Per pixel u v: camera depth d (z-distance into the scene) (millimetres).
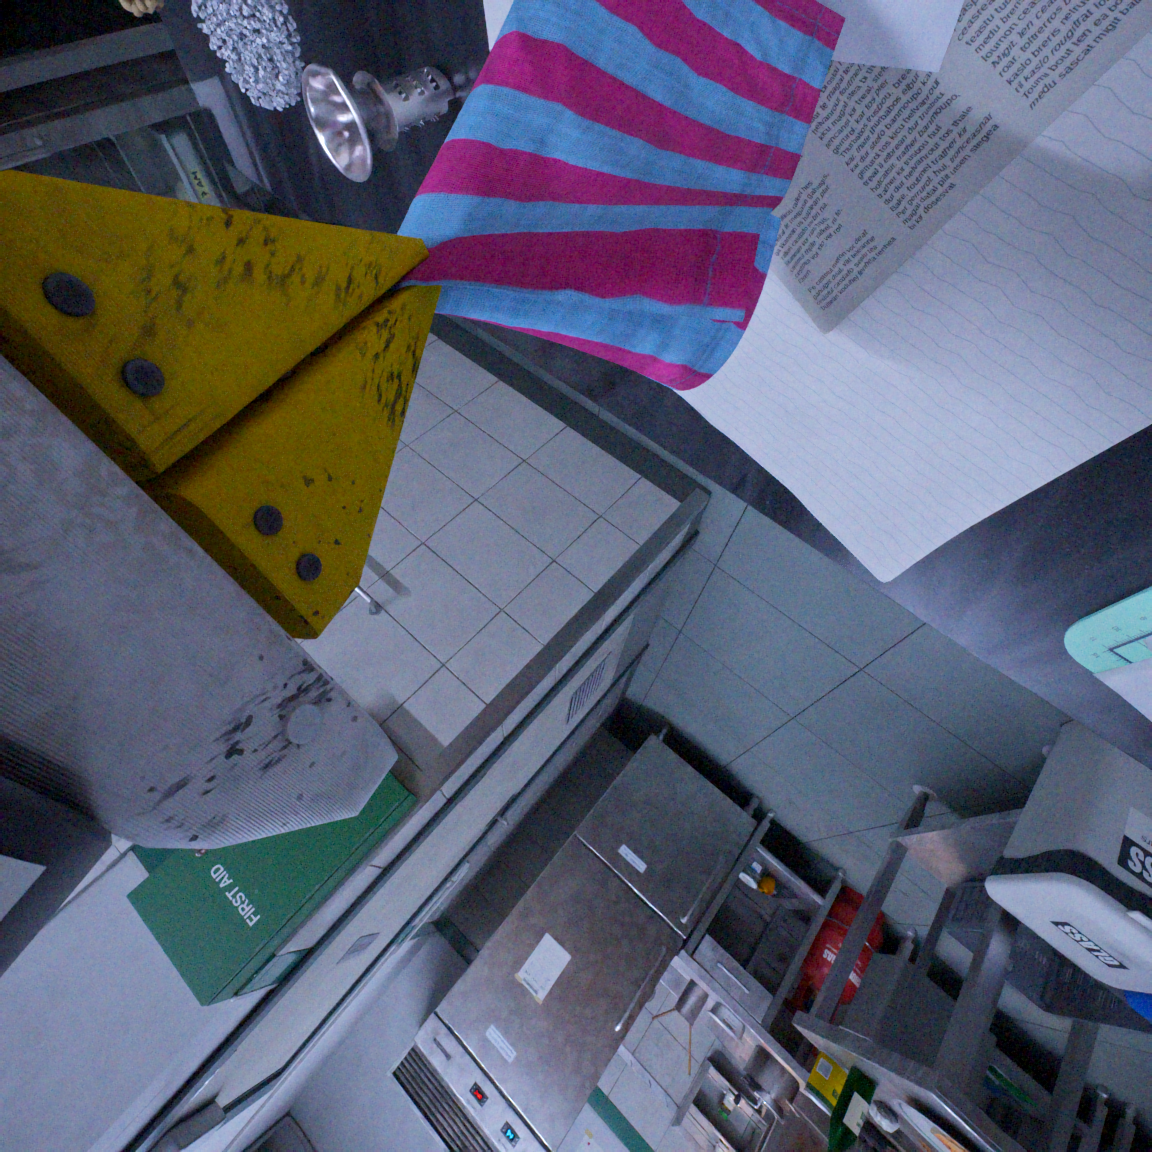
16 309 60
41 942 1086
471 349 1998
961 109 190
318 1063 2618
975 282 218
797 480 339
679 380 199
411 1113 2816
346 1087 2850
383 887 1460
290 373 99
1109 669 283
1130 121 170
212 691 70
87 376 65
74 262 64
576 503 1681
